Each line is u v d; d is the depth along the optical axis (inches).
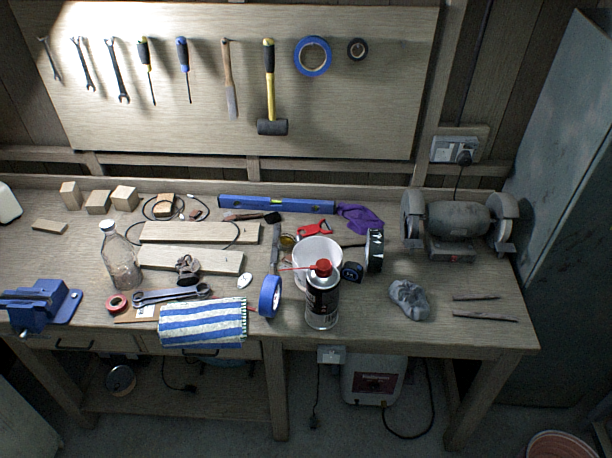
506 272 58.86
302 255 57.94
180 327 52.44
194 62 55.28
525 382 74.02
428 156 63.32
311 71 52.98
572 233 50.44
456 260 59.75
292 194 69.01
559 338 64.87
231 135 62.35
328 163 65.43
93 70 56.86
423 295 54.92
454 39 51.89
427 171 65.34
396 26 50.82
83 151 66.48
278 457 75.80
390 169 65.49
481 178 67.98
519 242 59.92
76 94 59.40
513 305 55.12
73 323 53.68
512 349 51.34
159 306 55.13
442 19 52.21
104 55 55.38
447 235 58.41
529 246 56.99
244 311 54.12
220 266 58.87
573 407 81.61
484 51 54.50
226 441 77.71
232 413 73.15
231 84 55.45
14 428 63.26
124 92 56.99
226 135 62.40
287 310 54.79
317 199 69.50
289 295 56.41
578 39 47.69
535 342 51.46
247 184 68.17
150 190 70.24
